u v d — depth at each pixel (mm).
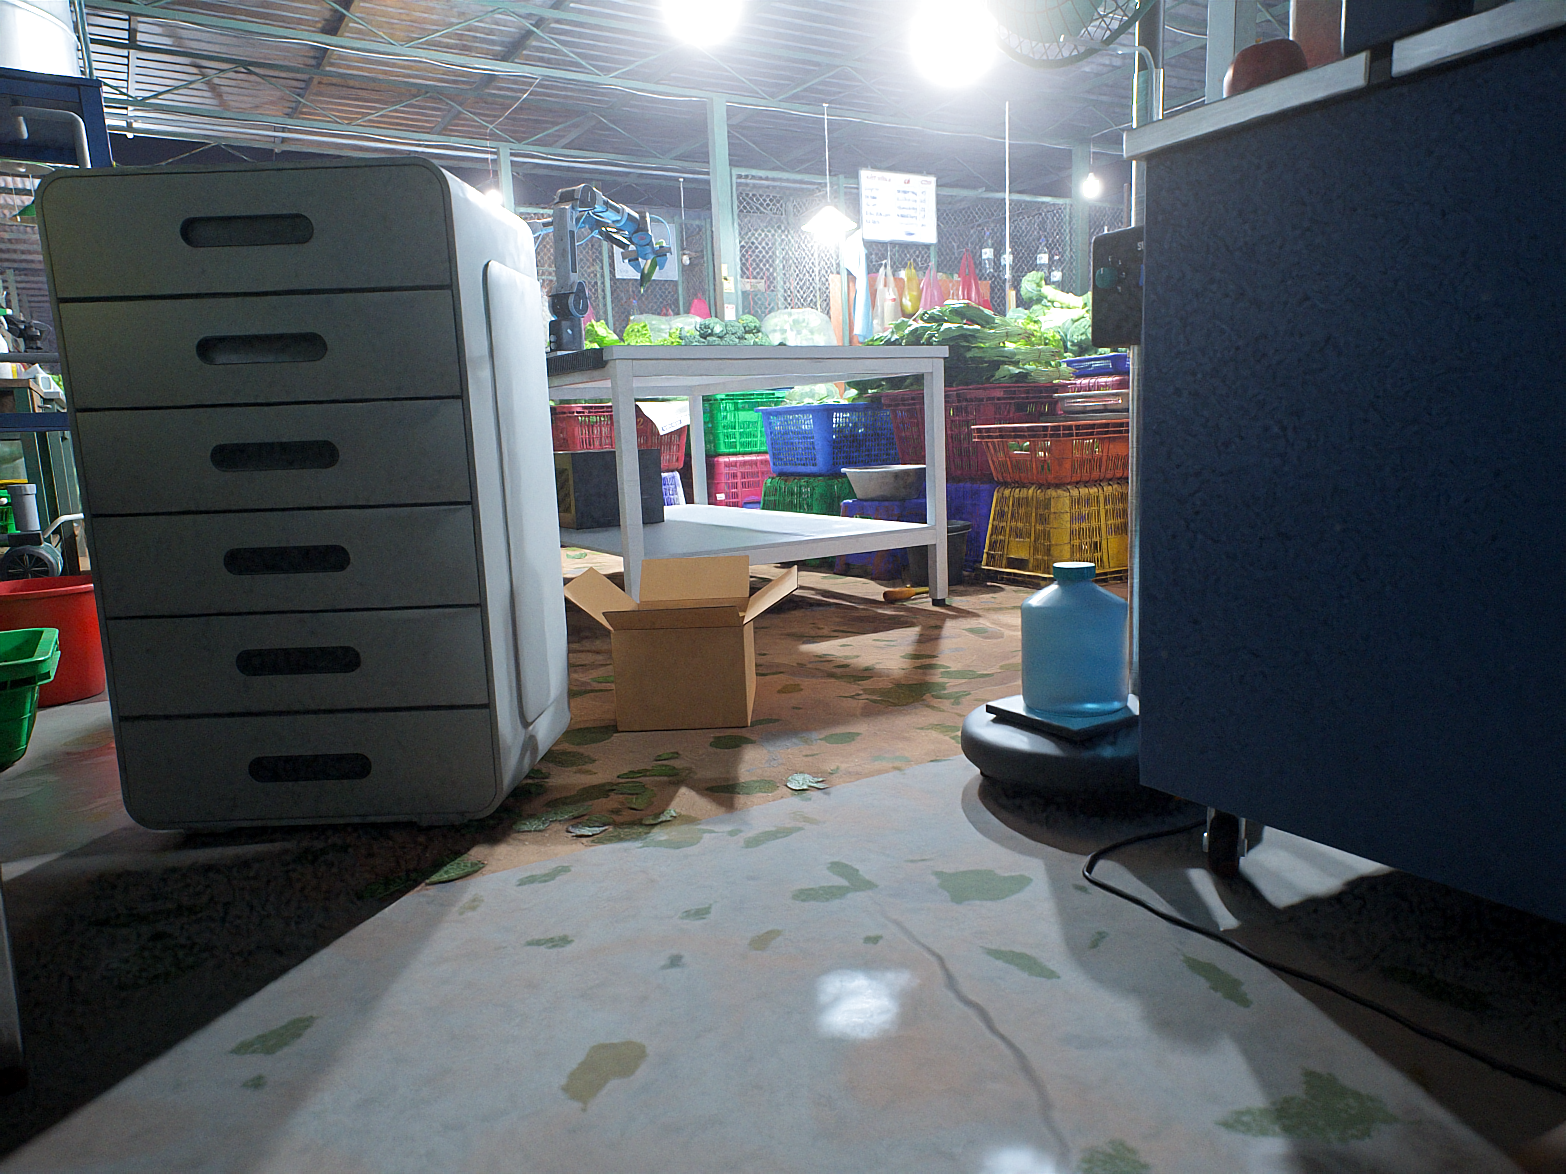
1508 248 869
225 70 7489
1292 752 1078
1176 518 1164
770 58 8030
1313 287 1006
